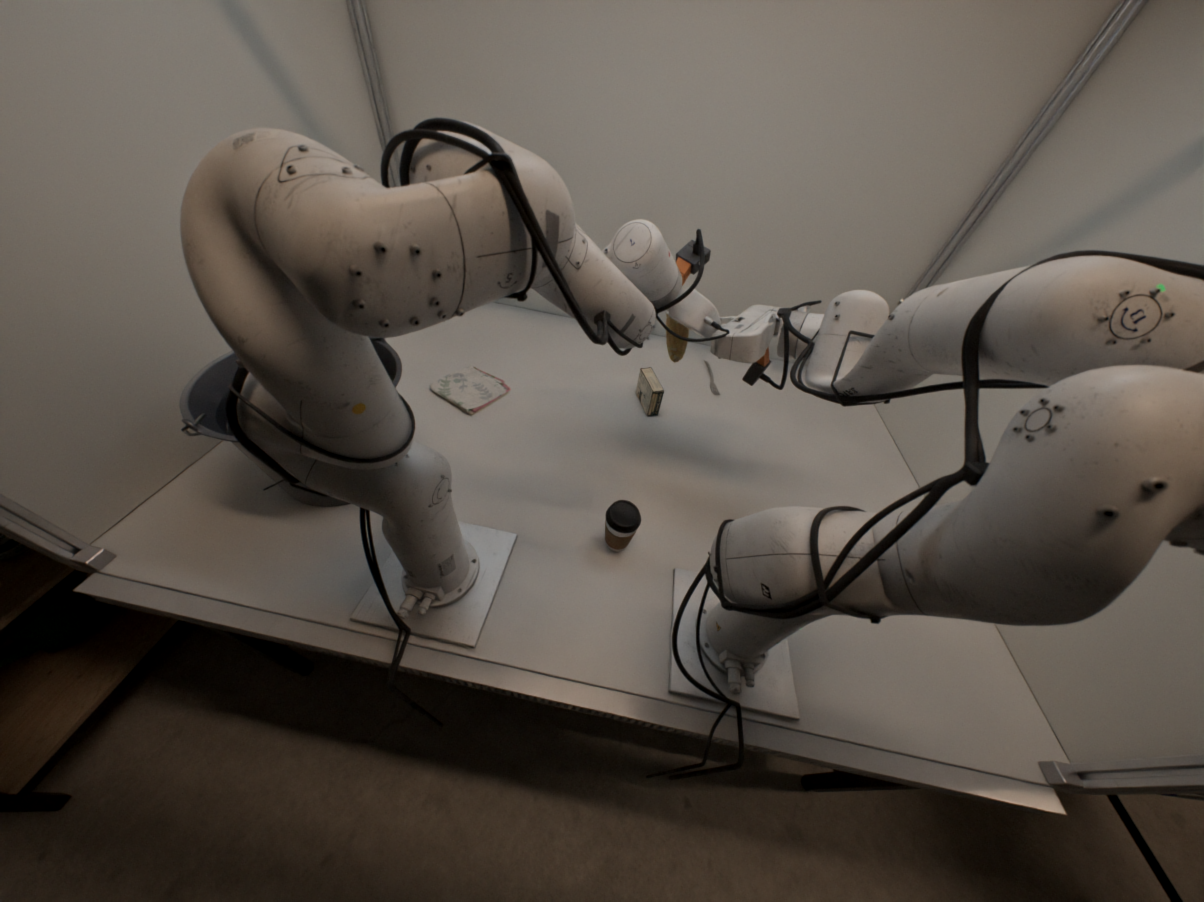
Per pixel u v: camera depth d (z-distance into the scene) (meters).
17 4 0.452
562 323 1.331
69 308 0.546
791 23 0.801
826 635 0.676
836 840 1.049
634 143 0.987
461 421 0.931
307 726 1.073
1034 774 0.568
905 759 0.563
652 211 1.090
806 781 1.106
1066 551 0.183
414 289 0.223
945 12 0.758
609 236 1.156
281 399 0.289
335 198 0.188
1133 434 0.165
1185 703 0.488
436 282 0.230
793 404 1.167
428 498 0.439
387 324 0.223
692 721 0.562
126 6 0.539
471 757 1.073
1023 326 0.248
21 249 0.493
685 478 0.895
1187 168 0.592
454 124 0.249
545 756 1.095
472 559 0.668
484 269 0.249
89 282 0.560
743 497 0.878
